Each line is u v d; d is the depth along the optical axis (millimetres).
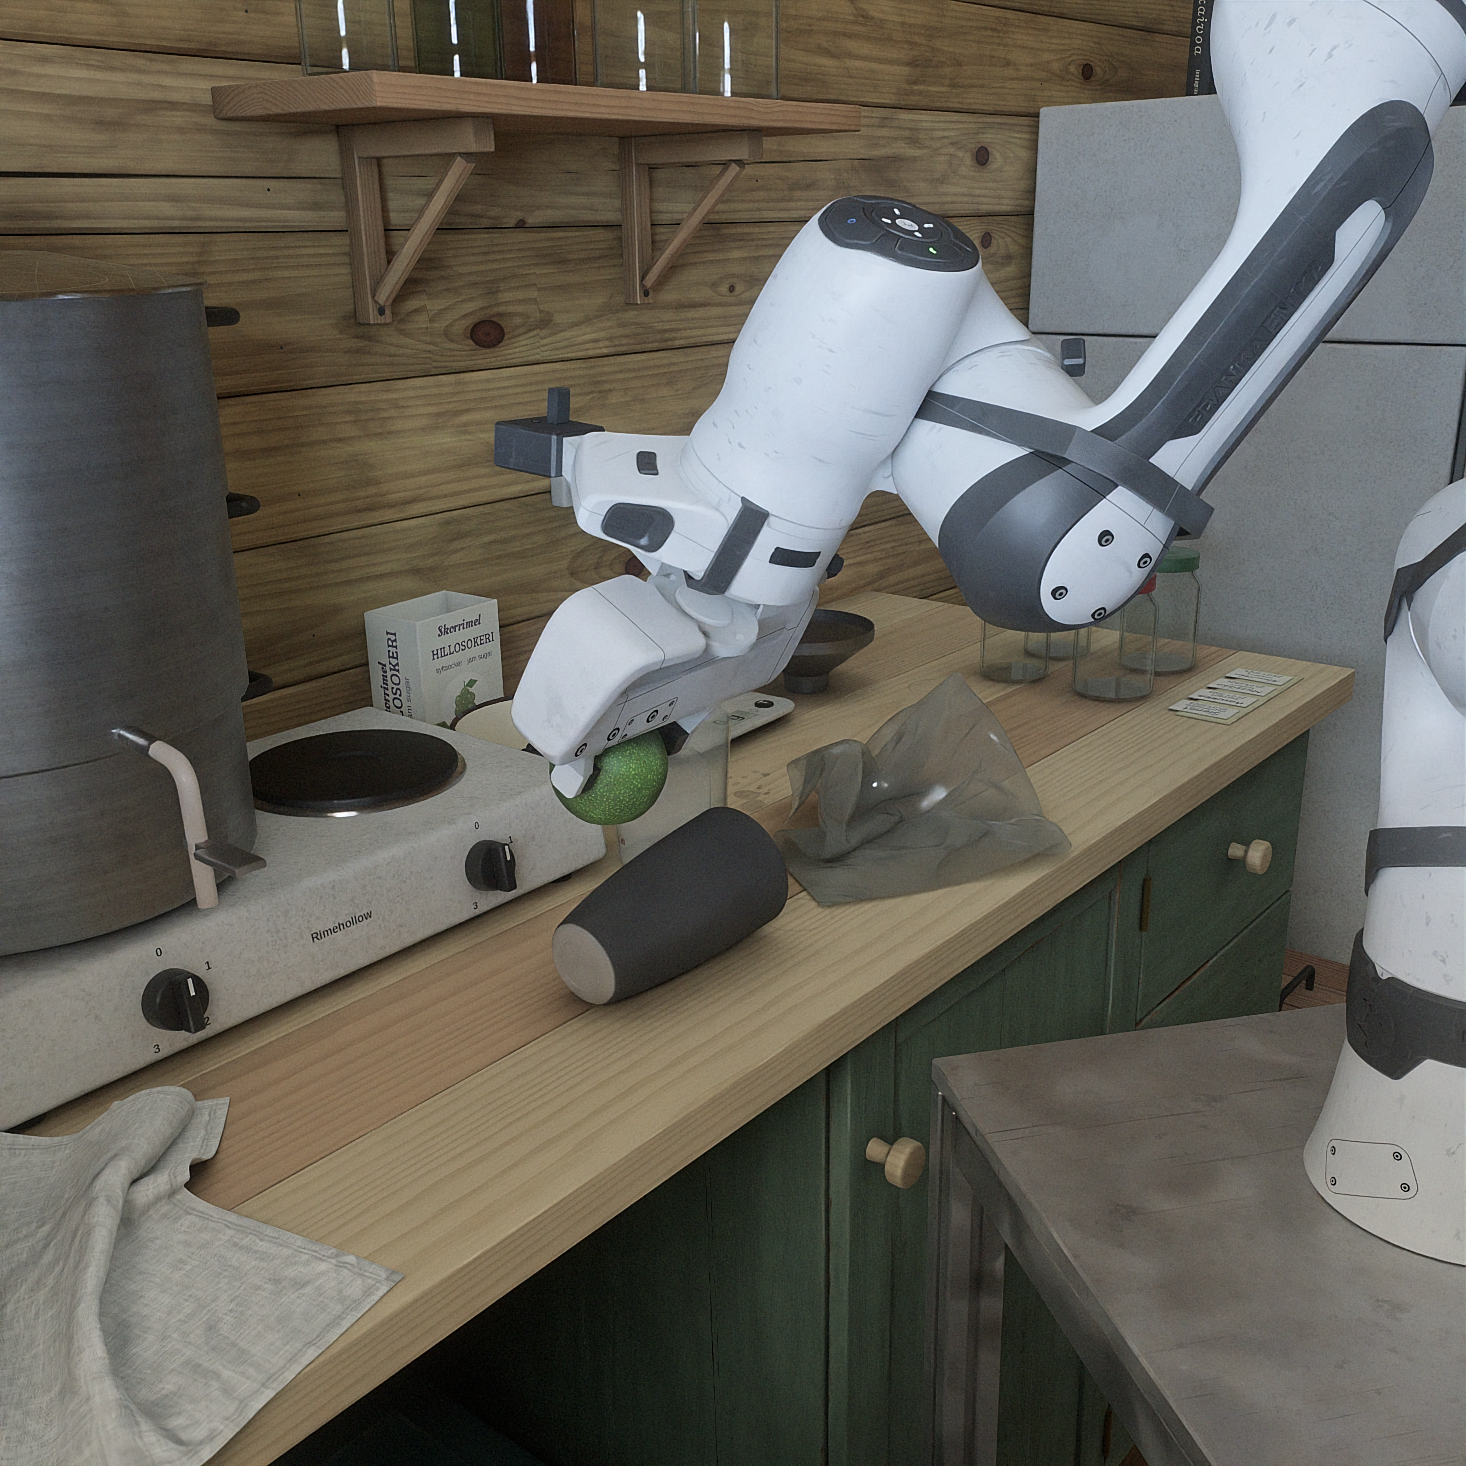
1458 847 752
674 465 715
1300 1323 753
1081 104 1992
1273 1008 1715
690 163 1558
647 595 733
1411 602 758
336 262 1260
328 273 1256
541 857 1077
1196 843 1432
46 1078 816
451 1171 776
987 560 656
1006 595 664
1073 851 1148
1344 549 1918
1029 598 659
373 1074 865
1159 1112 927
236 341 1204
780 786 1289
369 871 967
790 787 1286
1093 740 1387
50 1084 818
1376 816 1981
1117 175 1981
